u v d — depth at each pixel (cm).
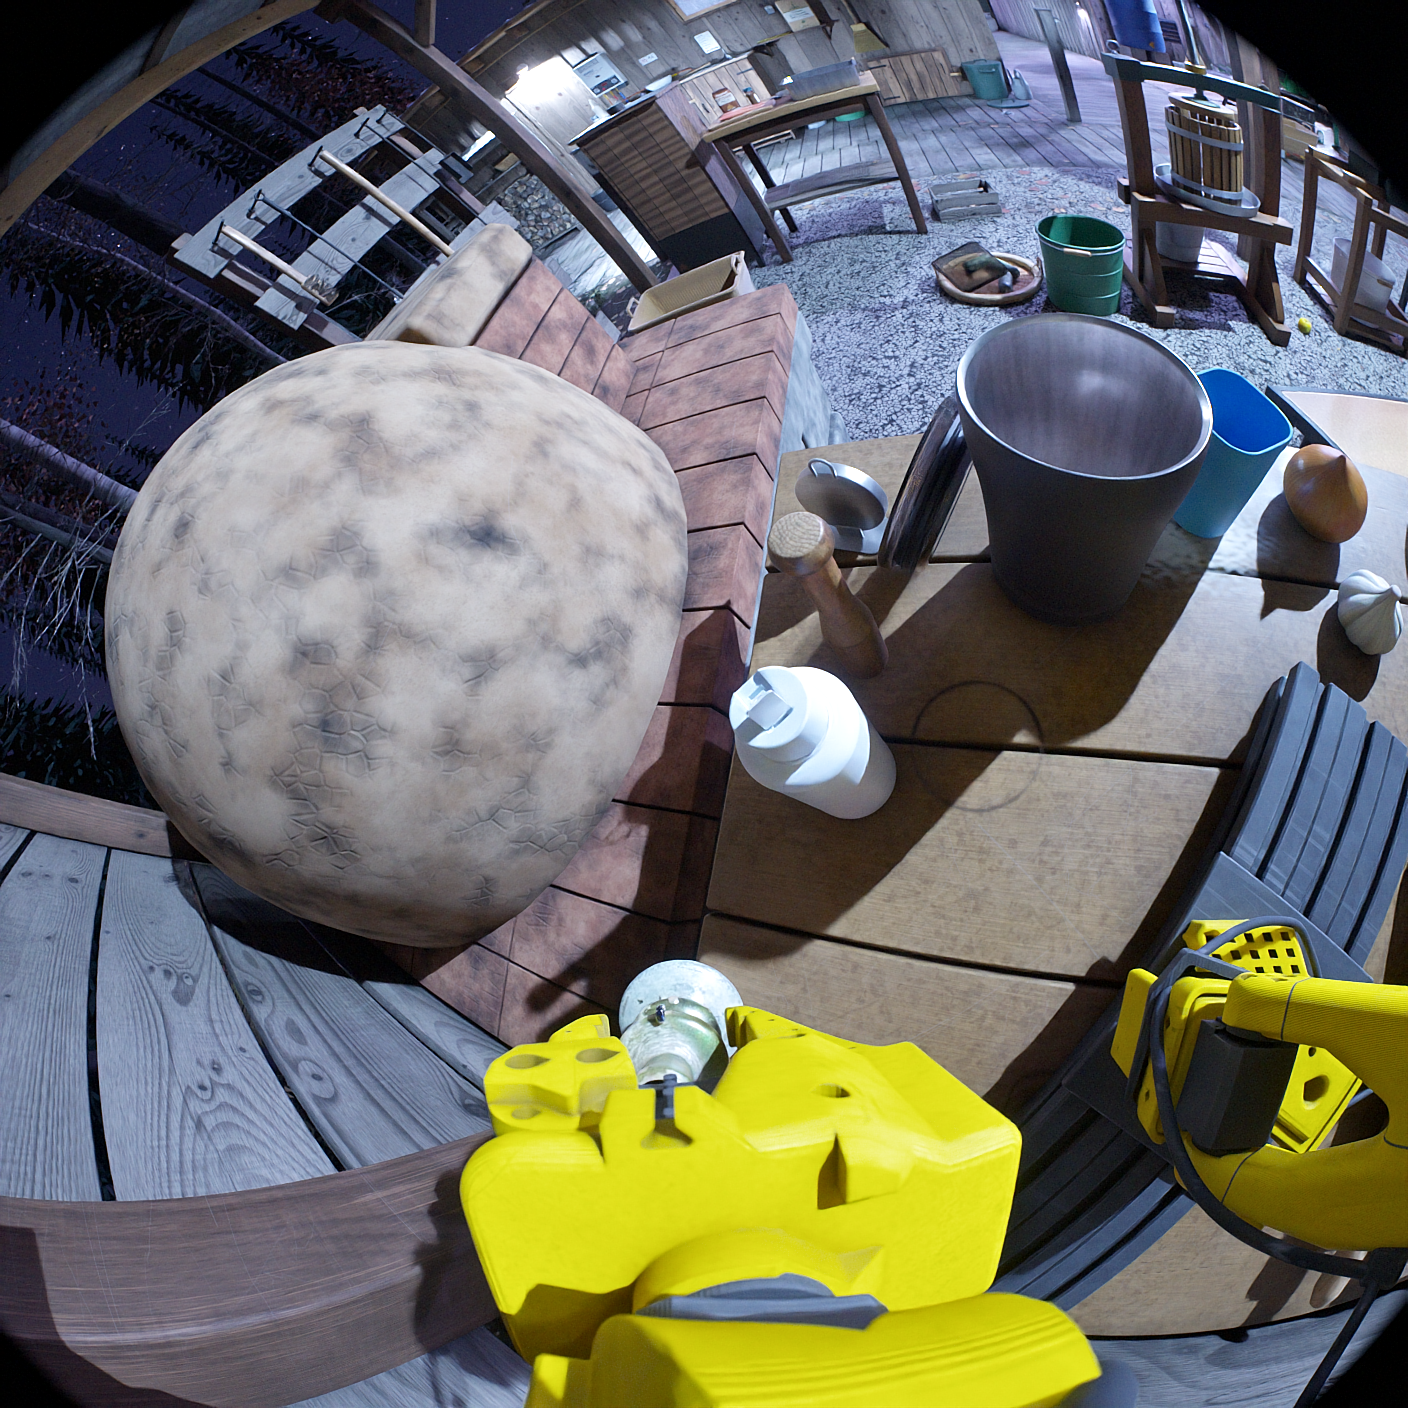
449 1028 56.8
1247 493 16.0
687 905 50.0
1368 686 13.6
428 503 36.4
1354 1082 5.5
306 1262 11.1
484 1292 16.4
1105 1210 13.9
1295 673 15.2
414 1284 13.2
